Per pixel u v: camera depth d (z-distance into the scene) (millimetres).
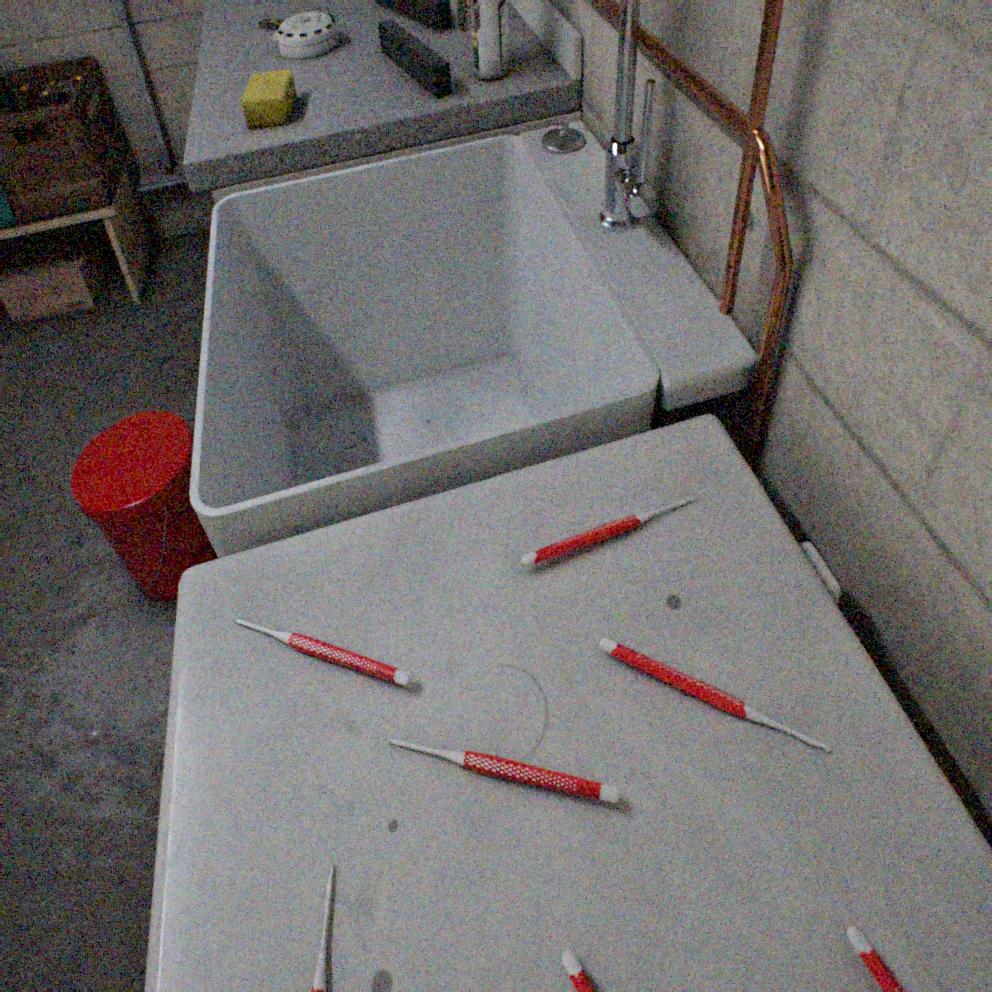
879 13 498
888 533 580
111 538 1582
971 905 405
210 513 625
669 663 514
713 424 668
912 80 480
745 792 454
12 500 1982
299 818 462
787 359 678
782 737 474
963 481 495
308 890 434
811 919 406
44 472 2046
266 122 1047
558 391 1045
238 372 910
